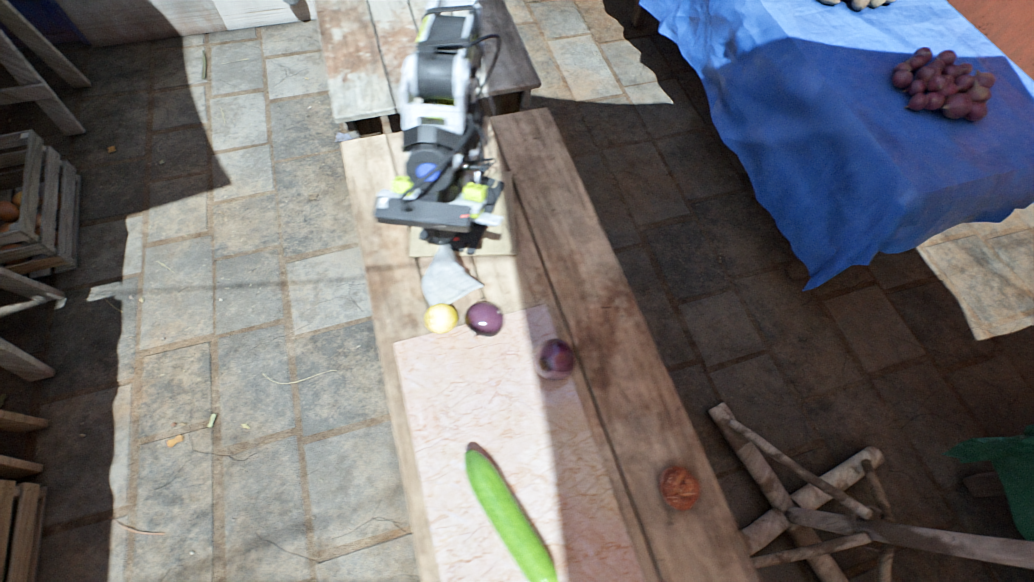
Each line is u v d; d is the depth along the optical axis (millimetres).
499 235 1105
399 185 760
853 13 1743
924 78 1535
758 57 1759
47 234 1712
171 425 1585
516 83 1308
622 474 896
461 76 640
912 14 1762
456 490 860
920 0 1806
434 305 956
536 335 1004
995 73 1633
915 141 1460
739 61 1859
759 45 1753
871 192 1473
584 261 1097
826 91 1562
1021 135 1499
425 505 848
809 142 1633
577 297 1054
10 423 1453
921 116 1513
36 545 1407
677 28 2151
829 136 1564
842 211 1562
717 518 866
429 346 980
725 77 1936
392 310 1014
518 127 1275
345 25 1375
